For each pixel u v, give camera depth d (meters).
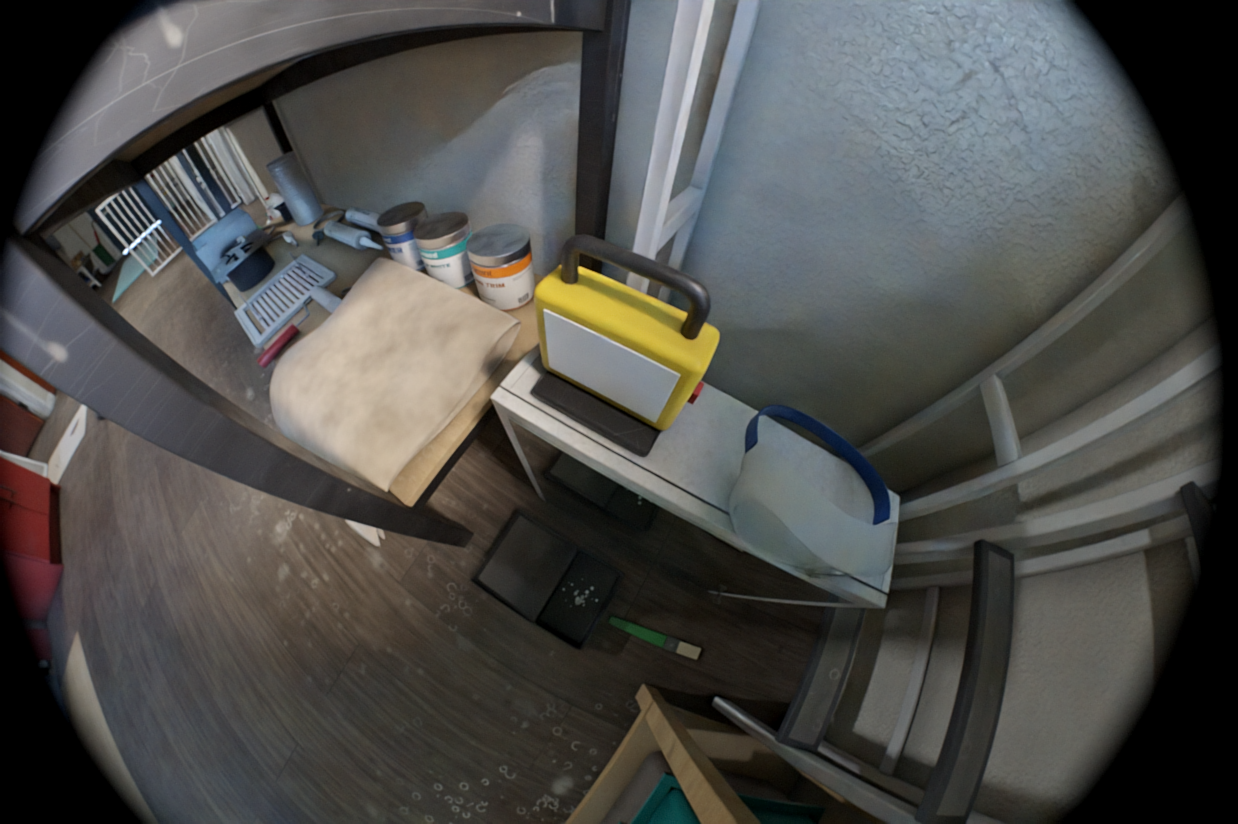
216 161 1.077
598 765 0.401
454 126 0.437
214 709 0.255
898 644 0.355
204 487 0.534
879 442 0.479
